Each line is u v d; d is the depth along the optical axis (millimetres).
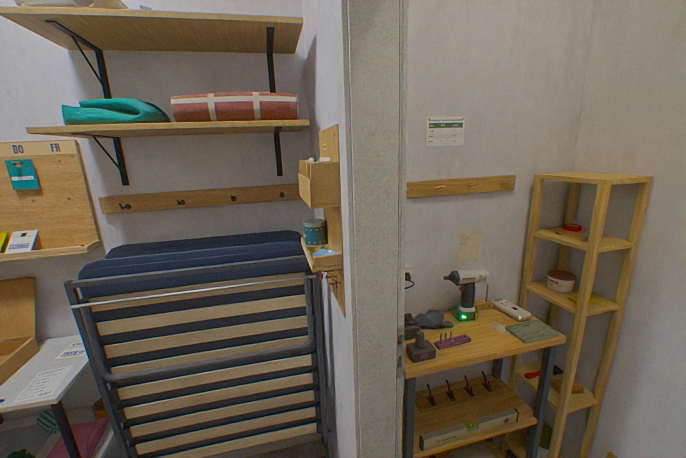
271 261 1051
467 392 1280
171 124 897
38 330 1217
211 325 1098
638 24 966
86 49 1031
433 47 993
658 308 990
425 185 1086
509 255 1272
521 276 1315
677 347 948
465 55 1024
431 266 1194
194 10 1086
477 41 1022
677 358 950
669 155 925
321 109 974
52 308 1210
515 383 1398
